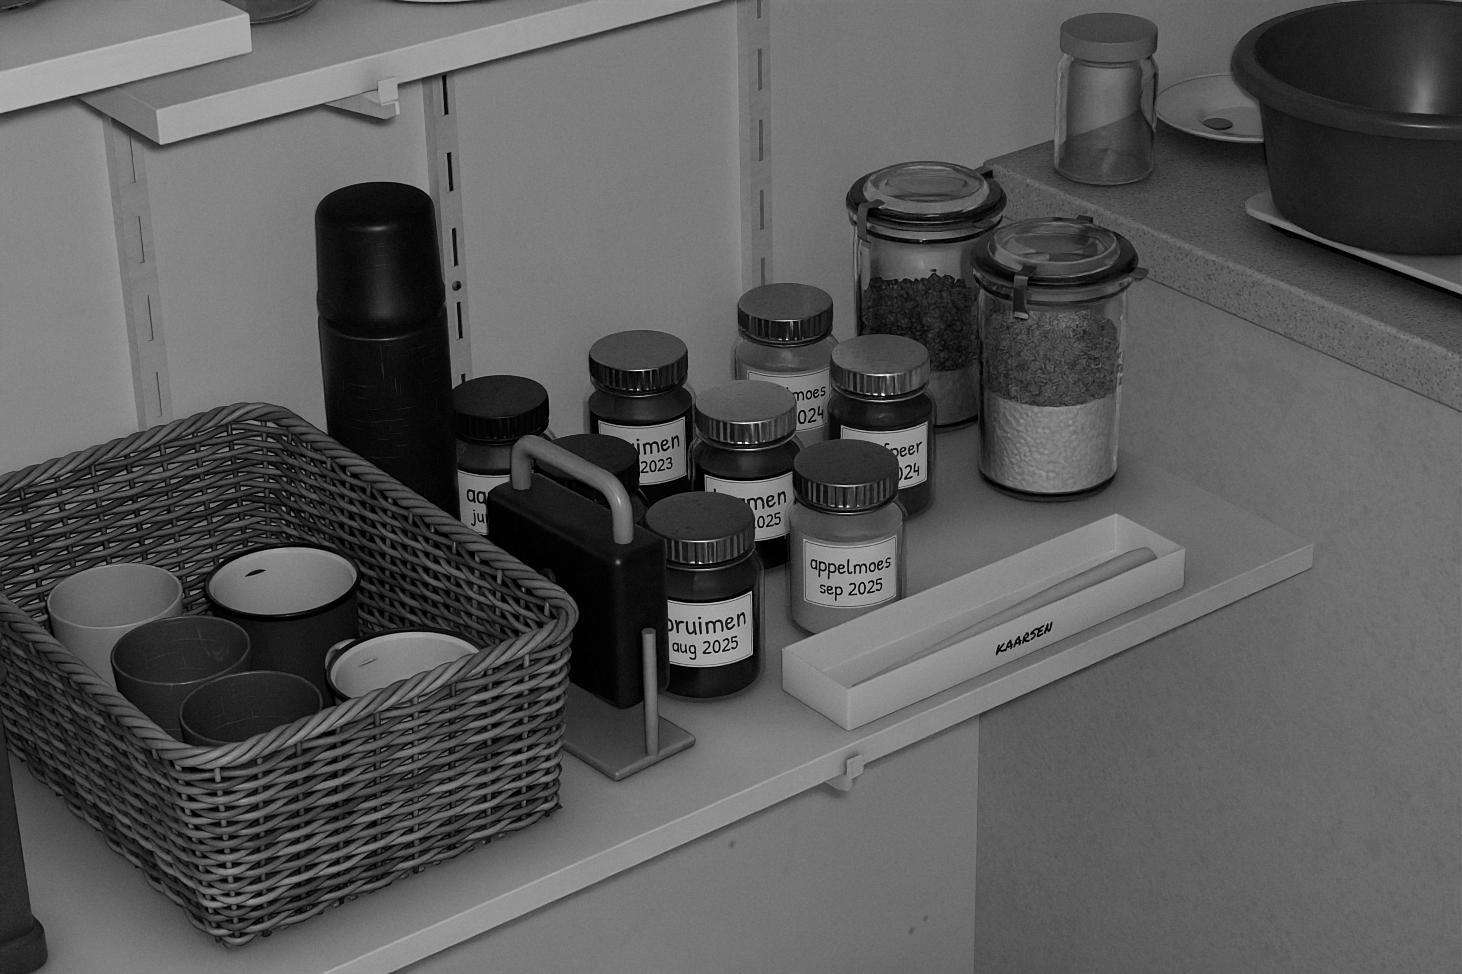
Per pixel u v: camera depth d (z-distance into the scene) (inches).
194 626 65.59
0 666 58.75
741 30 79.58
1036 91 87.37
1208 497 78.85
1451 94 83.60
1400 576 78.96
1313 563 81.43
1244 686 85.13
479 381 76.02
